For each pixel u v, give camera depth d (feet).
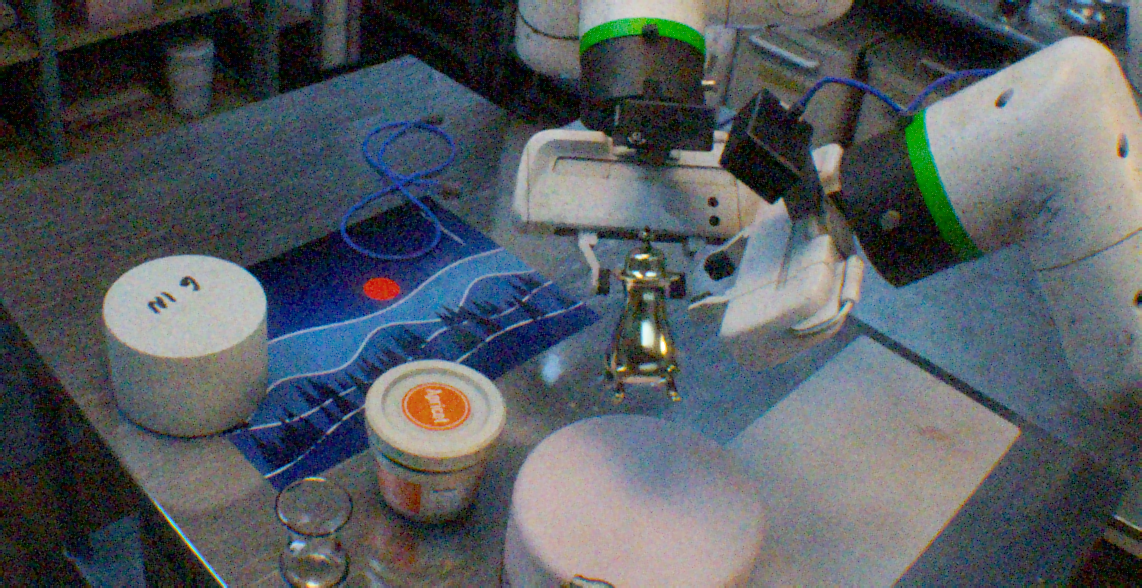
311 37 10.579
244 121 4.953
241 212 4.327
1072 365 1.998
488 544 2.980
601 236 2.810
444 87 5.384
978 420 3.482
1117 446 3.711
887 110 7.739
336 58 10.390
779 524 3.071
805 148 2.301
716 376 3.669
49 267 3.907
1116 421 3.843
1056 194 1.919
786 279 2.248
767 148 2.223
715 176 2.784
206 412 3.209
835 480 3.235
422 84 5.394
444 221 4.377
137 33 11.525
